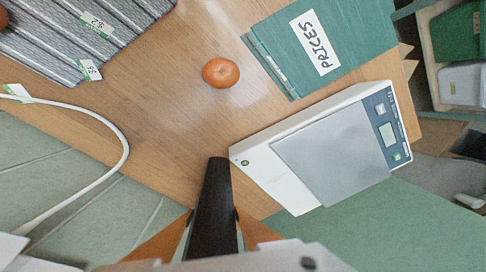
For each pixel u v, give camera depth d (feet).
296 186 0.822
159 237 0.288
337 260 0.172
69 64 0.591
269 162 0.730
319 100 0.866
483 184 7.563
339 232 0.980
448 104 4.074
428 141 4.600
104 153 0.766
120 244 0.618
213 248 0.346
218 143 0.859
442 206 0.849
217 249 0.346
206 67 0.601
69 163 0.698
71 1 0.524
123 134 0.745
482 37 2.627
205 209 0.464
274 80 0.767
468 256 0.663
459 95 3.555
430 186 6.741
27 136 0.652
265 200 1.115
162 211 0.886
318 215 1.144
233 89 0.754
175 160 0.853
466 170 6.749
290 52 0.690
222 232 0.393
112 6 0.547
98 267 0.191
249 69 0.730
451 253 0.692
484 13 2.433
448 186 7.024
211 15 0.620
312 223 1.113
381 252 0.805
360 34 0.714
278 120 0.869
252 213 1.146
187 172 0.899
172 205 0.976
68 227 0.540
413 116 1.047
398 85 0.922
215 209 0.467
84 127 0.701
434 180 6.603
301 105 0.858
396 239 0.821
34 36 0.542
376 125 0.757
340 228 0.997
